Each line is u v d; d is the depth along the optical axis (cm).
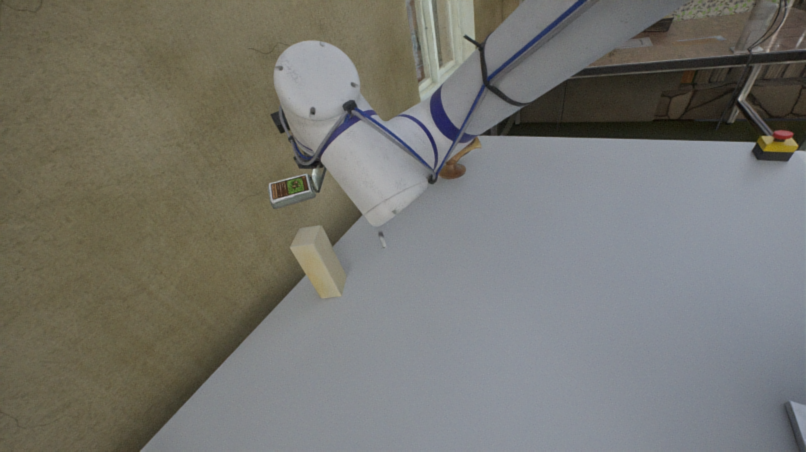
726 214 78.0
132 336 67.5
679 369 53.0
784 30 170.7
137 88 61.6
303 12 93.7
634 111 291.6
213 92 74.5
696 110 272.1
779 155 88.7
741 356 52.5
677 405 49.0
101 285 61.4
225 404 65.3
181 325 76.5
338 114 33.9
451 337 66.9
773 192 80.5
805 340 52.3
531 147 127.5
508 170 116.8
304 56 33.0
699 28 207.7
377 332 71.8
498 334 65.2
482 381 58.3
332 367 67.0
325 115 33.3
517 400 54.5
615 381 53.6
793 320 55.2
